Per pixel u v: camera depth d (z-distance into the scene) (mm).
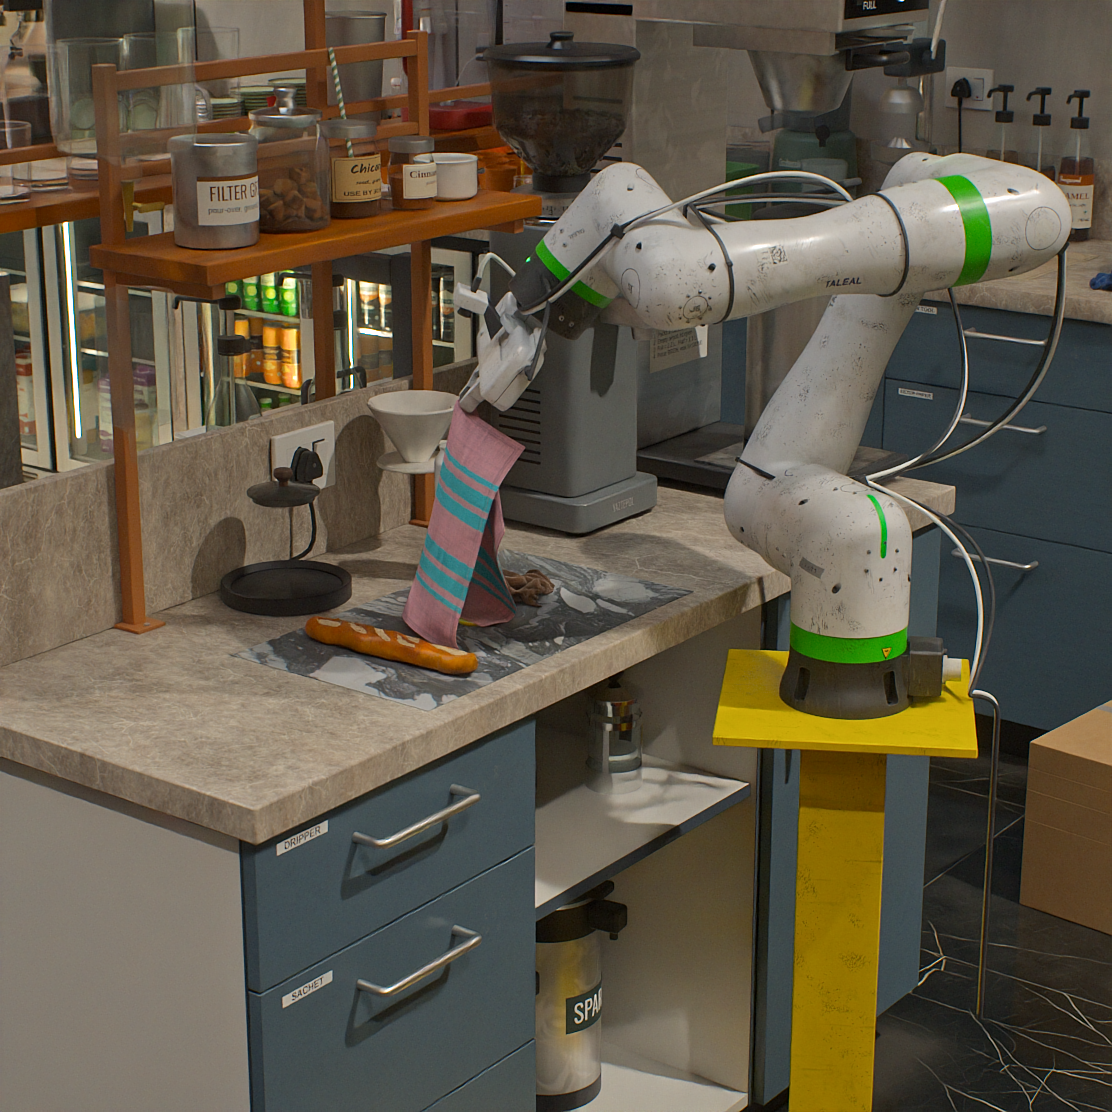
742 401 4924
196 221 2645
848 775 2755
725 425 3599
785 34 3133
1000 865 4312
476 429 2696
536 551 3119
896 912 3548
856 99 5294
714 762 3210
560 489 3180
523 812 2711
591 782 3154
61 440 6254
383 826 2506
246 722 2533
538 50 3074
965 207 2605
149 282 2664
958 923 4087
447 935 2634
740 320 4879
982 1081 3578
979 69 5089
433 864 2589
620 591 2956
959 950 3990
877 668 2704
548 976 3201
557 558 3090
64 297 6137
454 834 2611
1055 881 4095
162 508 2855
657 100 3338
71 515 2738
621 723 3116
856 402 2829
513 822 2698
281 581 2945
